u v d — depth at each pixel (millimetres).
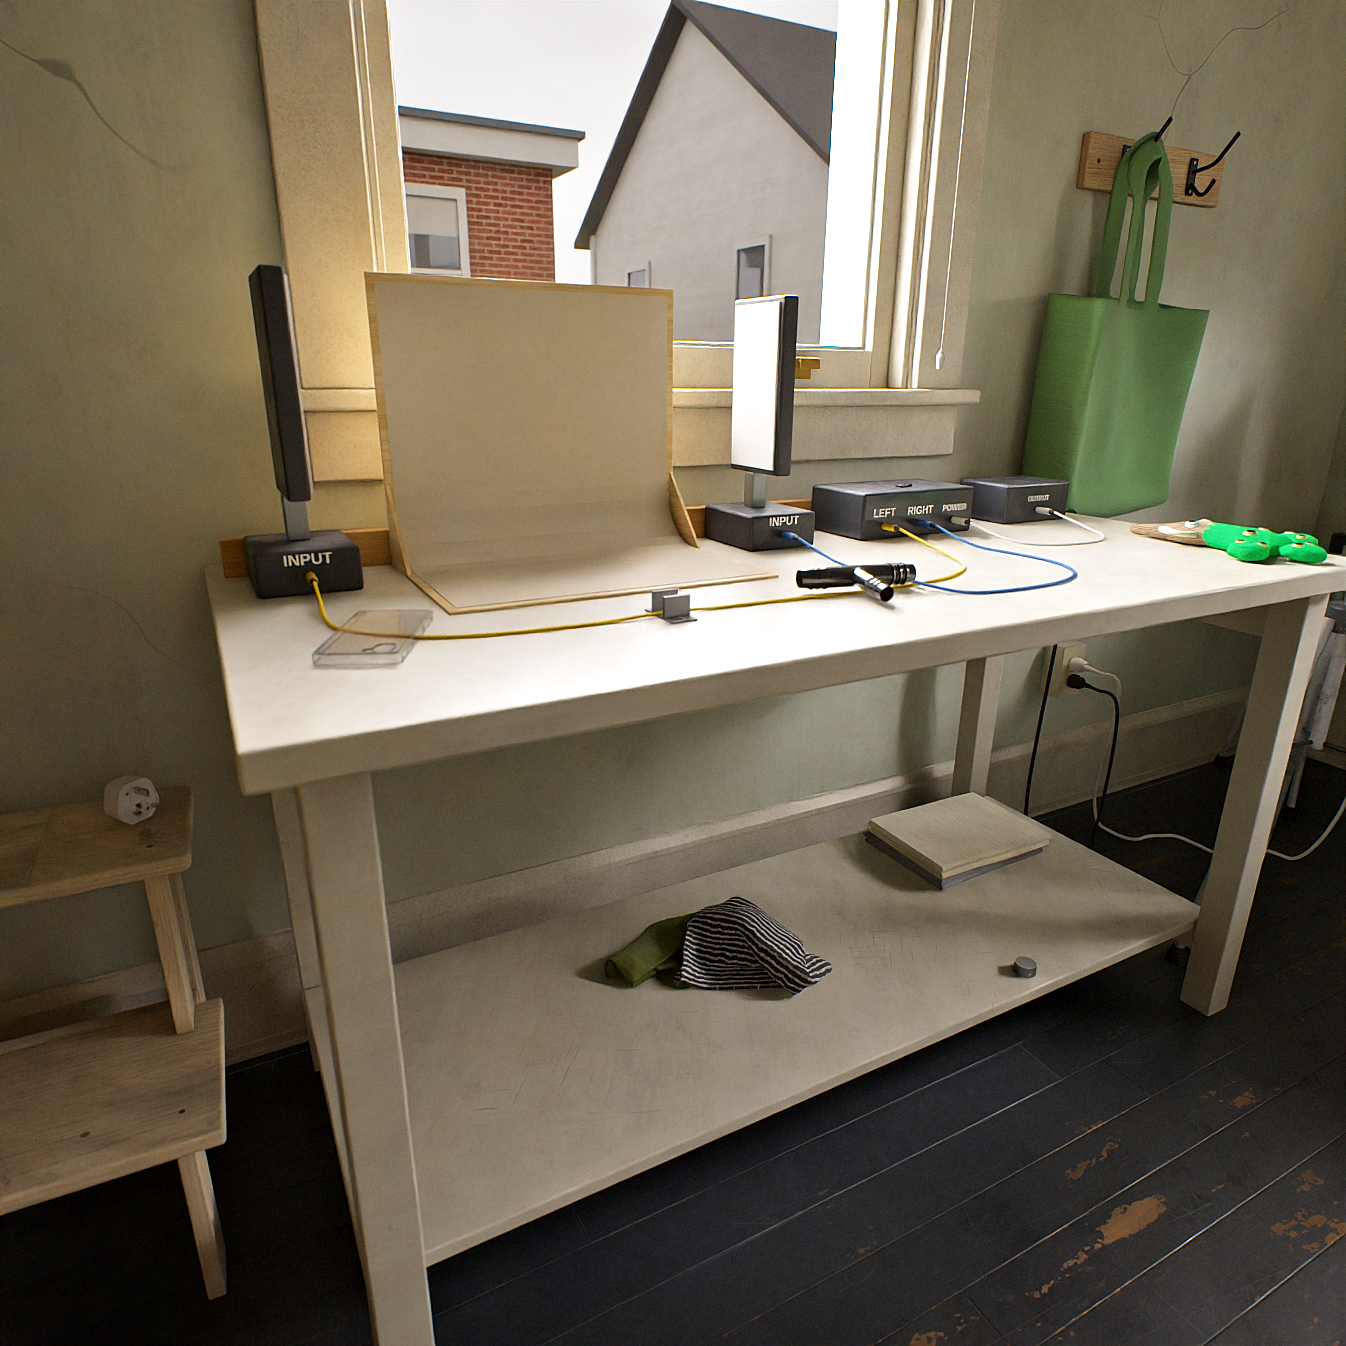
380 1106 740
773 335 1174
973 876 1538
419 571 1068
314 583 931
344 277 1103
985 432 1705
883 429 1567
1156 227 1650
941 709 1871
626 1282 1008
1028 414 1745
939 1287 1006
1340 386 2223
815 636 838
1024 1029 1404
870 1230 1072
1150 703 2229
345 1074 716
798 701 1677
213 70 999
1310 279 2043
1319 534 2348
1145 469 1815
